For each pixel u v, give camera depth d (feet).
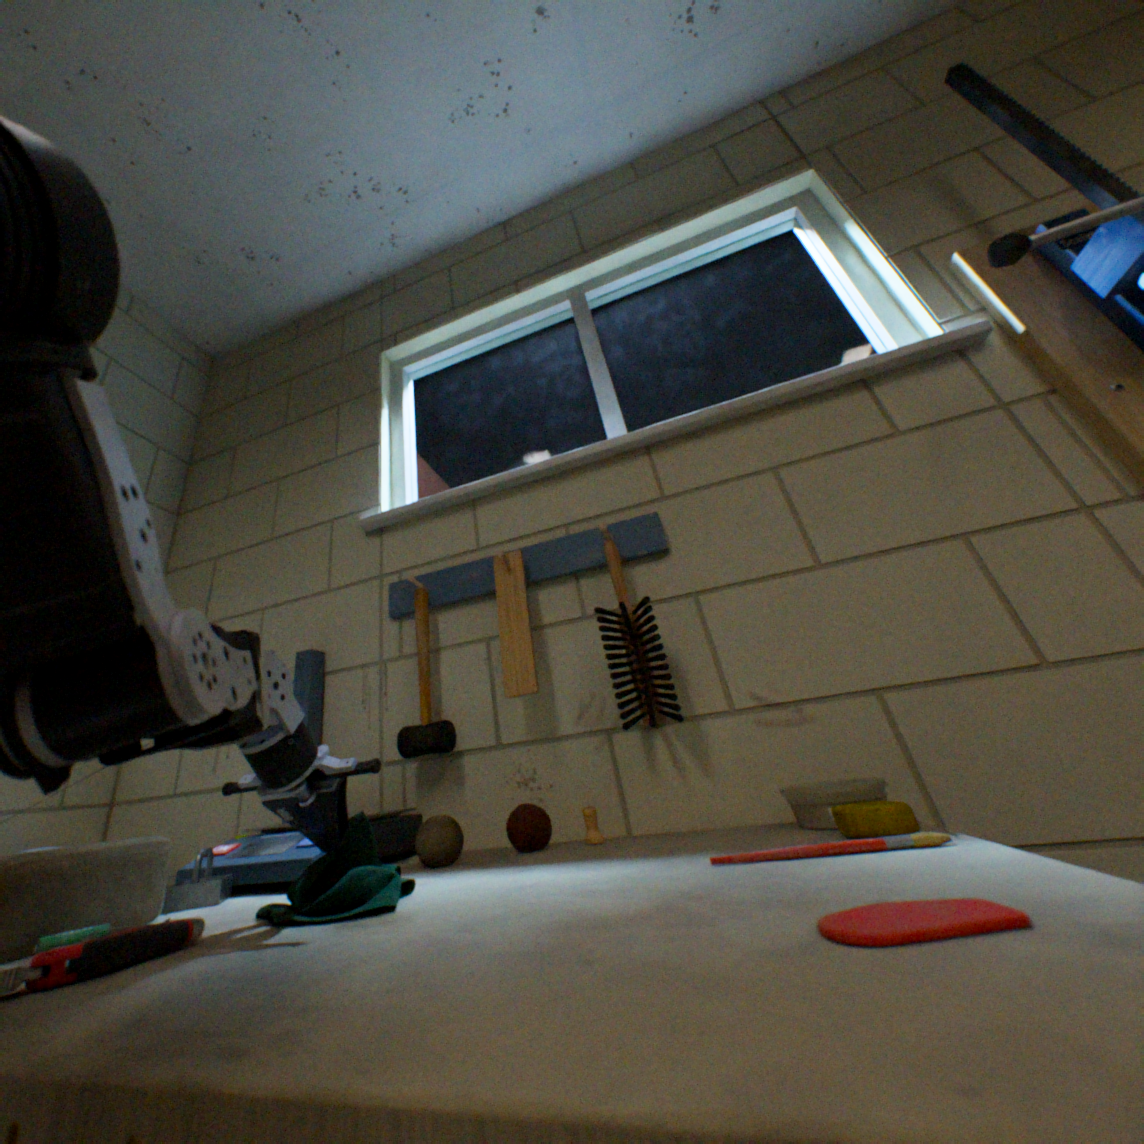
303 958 1.073
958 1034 0.518
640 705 2.617
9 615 0.669
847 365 2.941
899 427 2.797
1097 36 3.348
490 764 2.880
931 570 2.464
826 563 2.658
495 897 1.442
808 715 2.409
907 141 3.579
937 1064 0.475
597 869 1.680
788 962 0.747
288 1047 0.672
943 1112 0.414
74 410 0.720
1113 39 3.294
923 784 2.162
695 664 2.690
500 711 2.986
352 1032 0.693
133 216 4.637
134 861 1.704
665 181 4.375
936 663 2.308
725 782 2.424
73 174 0.724
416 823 2.760
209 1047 0.701
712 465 3.122
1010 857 1.187
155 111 3.977
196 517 4.937
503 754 2.876
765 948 0.812
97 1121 0.640
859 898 1.015
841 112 3.932
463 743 2.990
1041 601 2.258
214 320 5.687
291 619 3.914
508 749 2.878
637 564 3.041
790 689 2.481
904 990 0.622
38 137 0.718
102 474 0.736
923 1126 0.403
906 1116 0.414
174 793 3.657
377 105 4.098
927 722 2.235
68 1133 0.648
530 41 3.849
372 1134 0.527
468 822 2.794
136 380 5.038
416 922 1.264
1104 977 0.595
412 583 3.546
